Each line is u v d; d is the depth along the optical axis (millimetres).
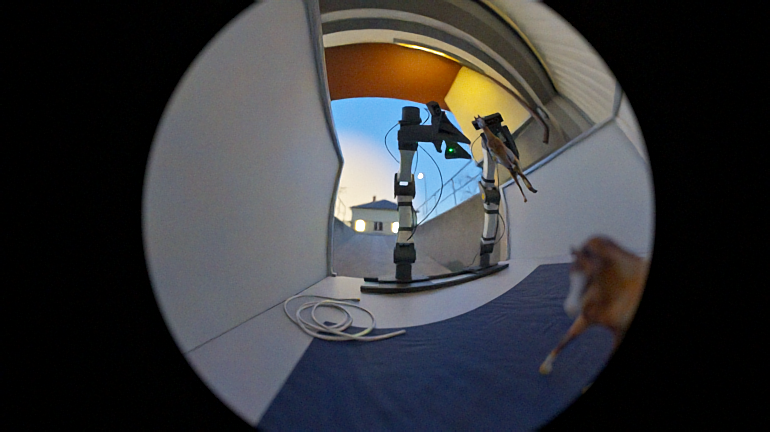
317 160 362
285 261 205
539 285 141
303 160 270
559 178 227
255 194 109
